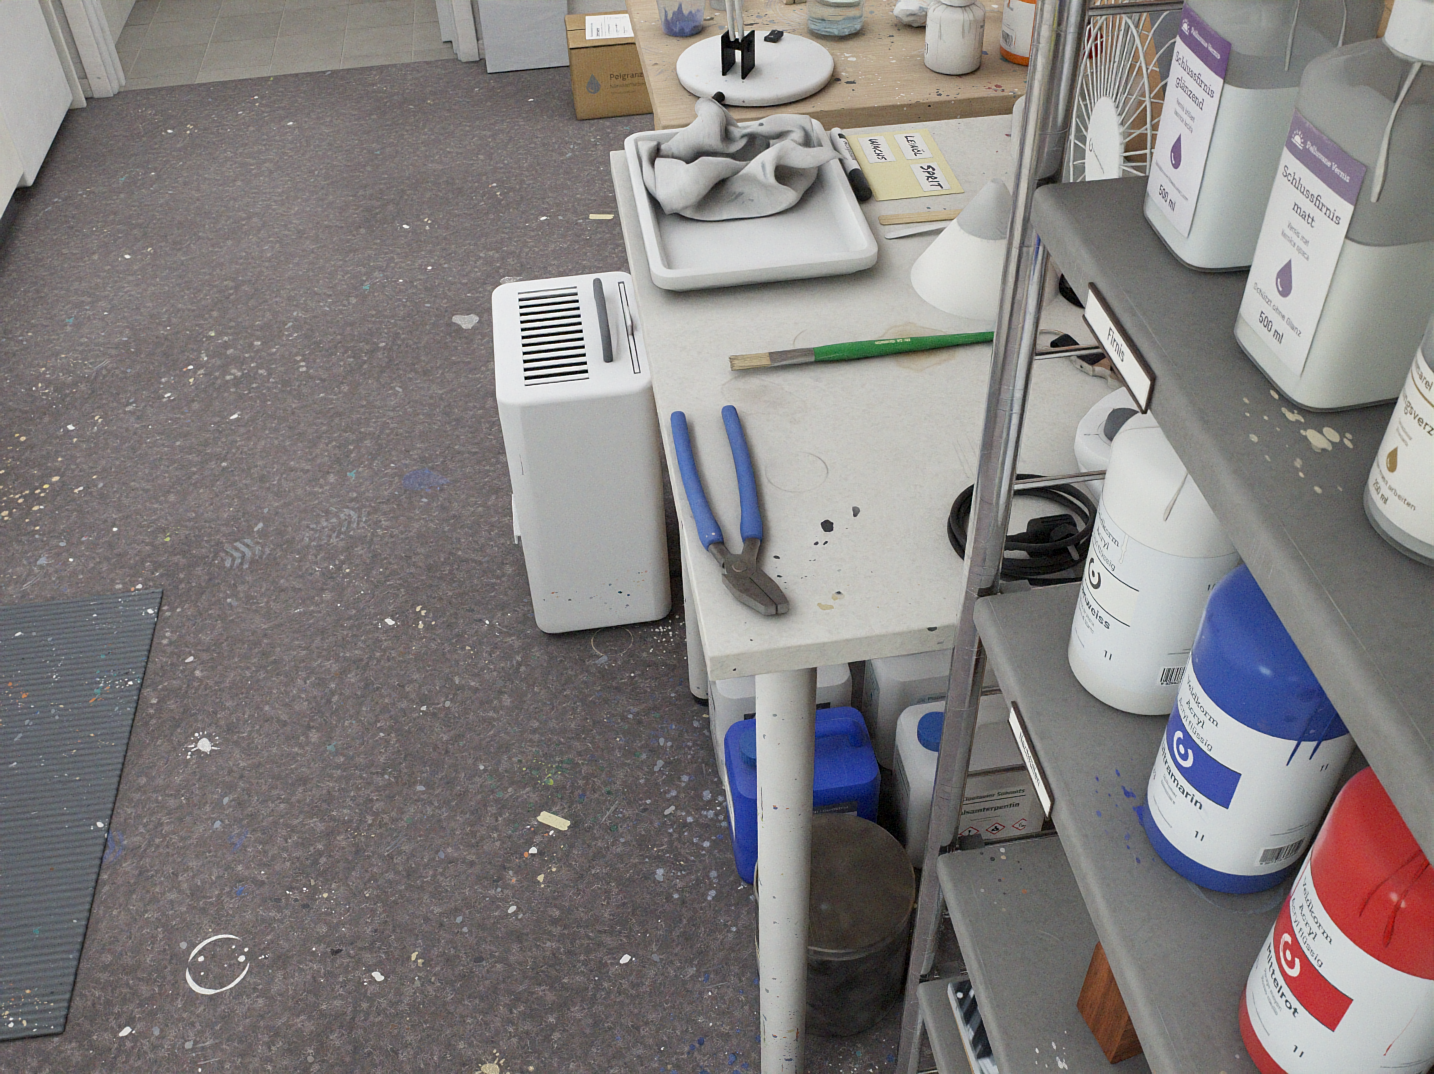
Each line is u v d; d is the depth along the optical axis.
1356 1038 0.575
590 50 3.378
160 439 2.559
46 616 2.205
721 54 1.580
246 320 2.852
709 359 1.210
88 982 1.727
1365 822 0.537
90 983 1.726
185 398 2.653
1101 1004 0.937
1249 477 0.511
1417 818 0.412
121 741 2.009
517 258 3.007
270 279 2.969
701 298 1.283
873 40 1.715
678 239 1.359
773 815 1.178
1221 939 0.696
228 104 3.632
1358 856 0.532
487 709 2.053
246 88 3.704
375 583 2.259
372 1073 1.633
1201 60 0.569
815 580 1.002
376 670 2.116
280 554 2.316
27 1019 1.680
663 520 2.037
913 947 1.211
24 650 2.150
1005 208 1.228
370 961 1.745
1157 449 0.707
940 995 1.219
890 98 1.590
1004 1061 0.959
